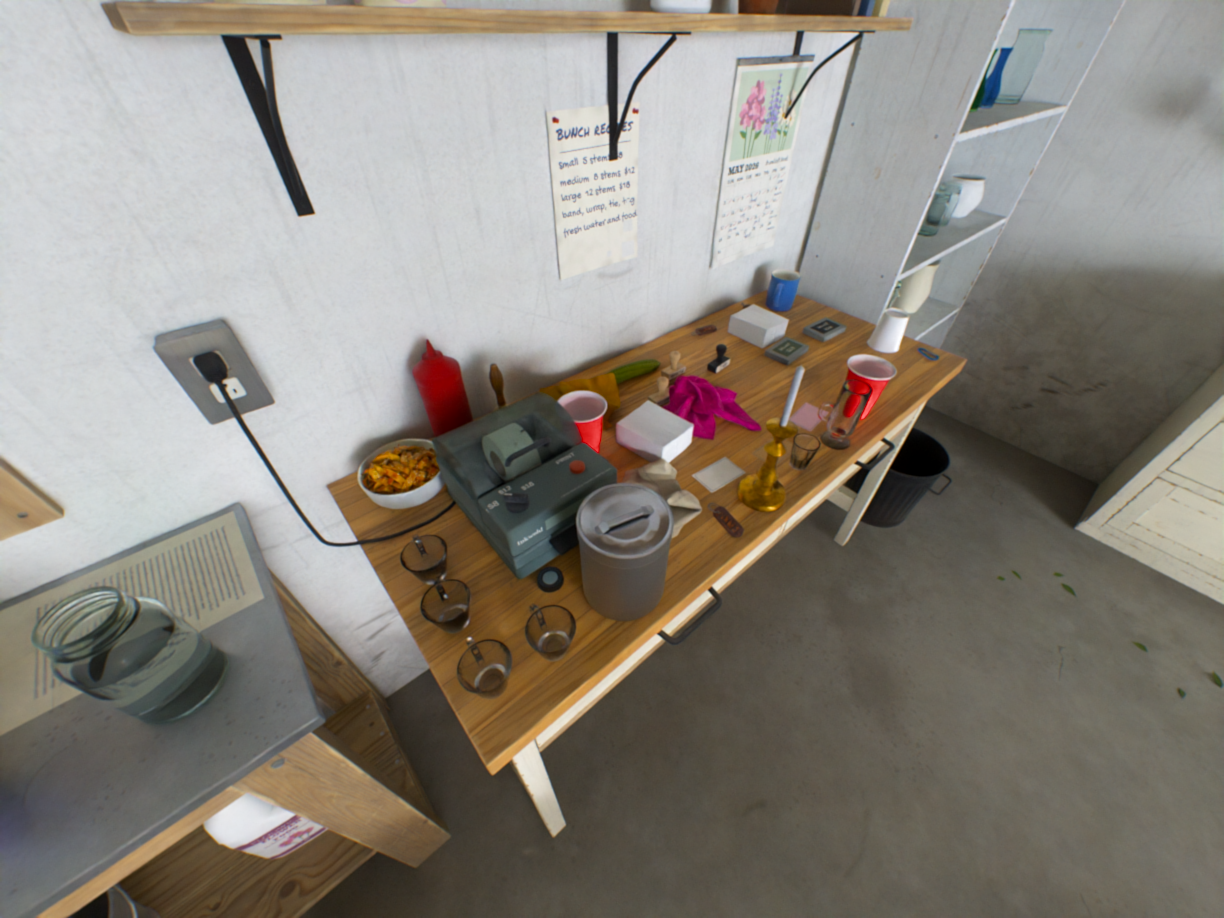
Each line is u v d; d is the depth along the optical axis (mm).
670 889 1050
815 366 1185
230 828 818
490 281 877
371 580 1071
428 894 1040
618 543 586
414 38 623
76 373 580
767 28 742
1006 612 1552
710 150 1060
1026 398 2046
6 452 576
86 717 544
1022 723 1306
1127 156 1539
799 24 781
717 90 987
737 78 994
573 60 768
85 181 507
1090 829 1136
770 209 1303
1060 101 1557
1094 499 1859
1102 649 1463
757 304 1440
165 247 573
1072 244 1727
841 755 1245
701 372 1160
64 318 549
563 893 1044
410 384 880
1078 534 1792
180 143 537
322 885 931
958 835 1125
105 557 703
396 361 839
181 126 531
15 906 429
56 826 471
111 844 461
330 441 836
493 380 889
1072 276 1765
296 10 407
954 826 1138
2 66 440
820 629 1502
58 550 661
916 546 1743
